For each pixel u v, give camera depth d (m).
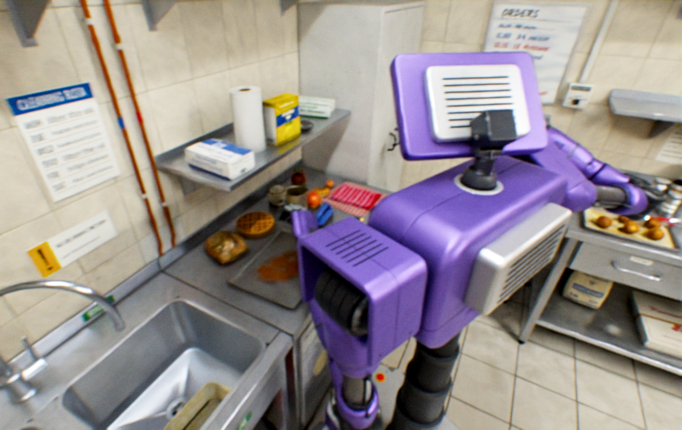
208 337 1.336
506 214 0.696
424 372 1.090
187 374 1.338
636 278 1.657
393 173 2.500
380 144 2.058
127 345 1.161
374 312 0.548
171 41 1.202
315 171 2.169
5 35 0.823
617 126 1.960
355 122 1.898
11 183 0.913
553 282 1.884
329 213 1.716
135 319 1.218
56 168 0.990
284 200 1.817
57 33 0.911
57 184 1.004
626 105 1.759
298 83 1.948
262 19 1.560
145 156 1.236
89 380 1.068
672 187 1.888
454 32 2.119
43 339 1.080
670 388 1.955
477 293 0.699
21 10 0.815
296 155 2.143
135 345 1.190
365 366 0.703
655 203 1.168
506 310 2.407
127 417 1.206
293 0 1.609
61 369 1.060
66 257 1.083
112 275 1.251
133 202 1.244
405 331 0.642
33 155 0.933
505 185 0.781
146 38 1.122
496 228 0.676
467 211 0.692
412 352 2.129
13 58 0.848
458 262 0.628
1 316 0.977
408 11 1.854
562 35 1.876
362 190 1.945
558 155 0.988
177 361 1.383
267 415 1.718
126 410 1.224
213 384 1.204
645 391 1.939
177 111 1.301
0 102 0.849
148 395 1.270
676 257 1.519
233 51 1.462
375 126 1.897
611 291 2.239
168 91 1.245
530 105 0.801
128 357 1.177
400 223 0.694
